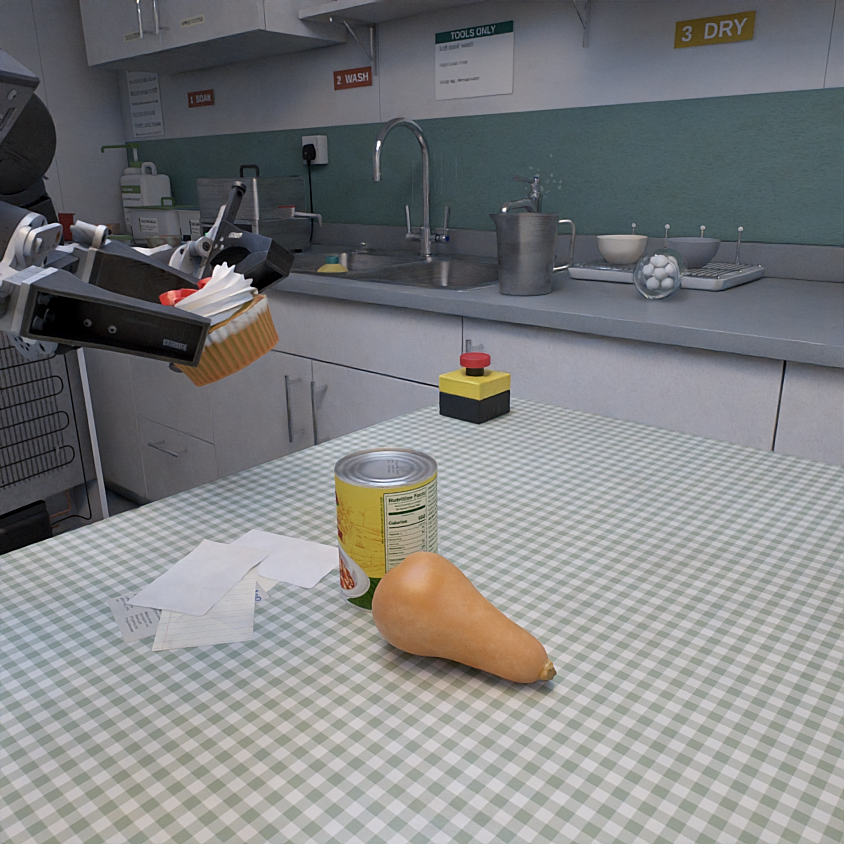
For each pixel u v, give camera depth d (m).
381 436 0.921
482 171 2.053
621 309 1.271
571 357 1.290
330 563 0.620
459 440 0.903
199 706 0.456
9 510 2.151
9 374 2.091
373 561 0.536
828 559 0.616
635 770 0.402
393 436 0.920
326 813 0.378
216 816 0.377
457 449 0.874
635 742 0.422
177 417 2.252
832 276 1.535
